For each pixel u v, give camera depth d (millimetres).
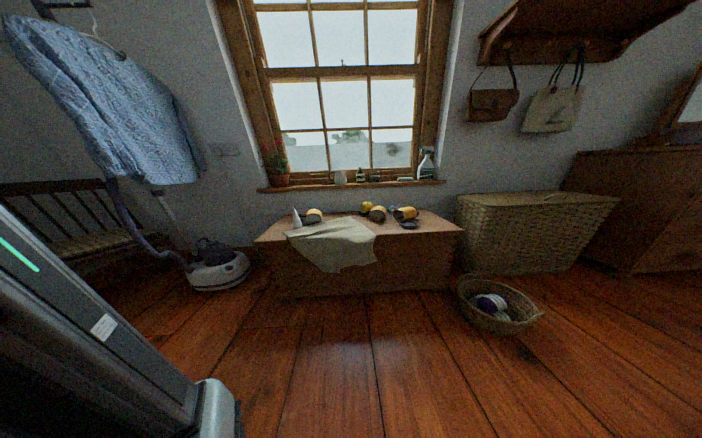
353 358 647
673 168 783
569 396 520
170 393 315
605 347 647
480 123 1011
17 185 787
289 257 800
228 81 866
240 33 857
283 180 1092
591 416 479
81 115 541
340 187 1111
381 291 914
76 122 539
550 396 522
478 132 1032
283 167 1096
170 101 833
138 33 775
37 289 194
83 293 238
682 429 450
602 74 933
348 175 1212
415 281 913
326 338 726
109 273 1124
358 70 955
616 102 997
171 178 804
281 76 954
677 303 818
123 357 258
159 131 778
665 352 623
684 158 756
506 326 657
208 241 1040
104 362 234
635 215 899
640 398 509
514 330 667
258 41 918
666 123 980
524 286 968
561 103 918
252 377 602
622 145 1110
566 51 861
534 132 979
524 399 518
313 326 782
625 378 556
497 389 543
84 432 248
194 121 935
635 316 763
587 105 997
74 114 530
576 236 941
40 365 201
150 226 1197
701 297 846
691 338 664
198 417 353
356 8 897
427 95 1012
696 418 467
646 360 601
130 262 1235
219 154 989
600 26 794
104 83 605
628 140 1098
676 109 947
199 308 914
